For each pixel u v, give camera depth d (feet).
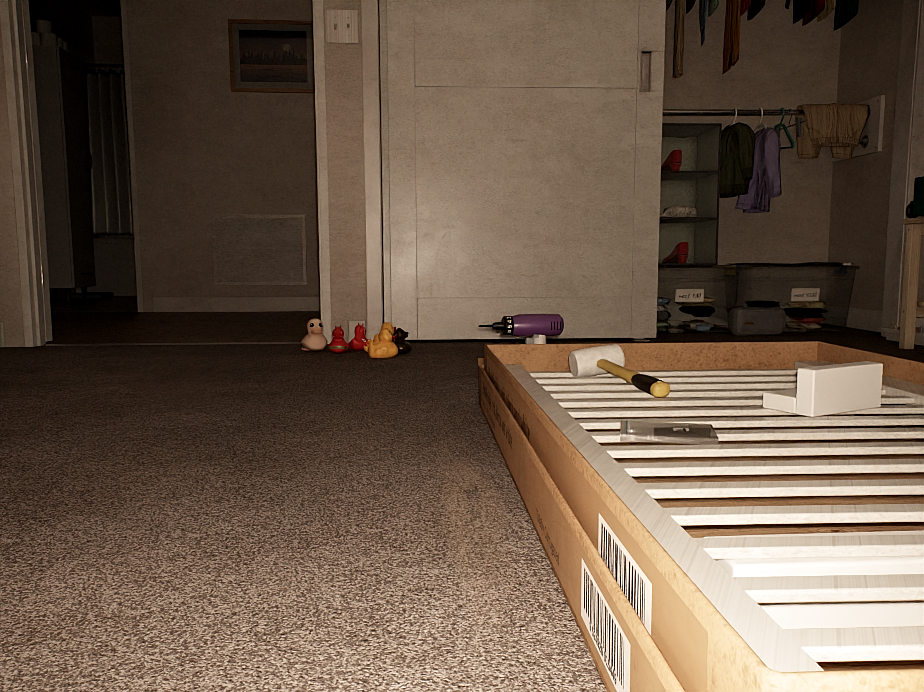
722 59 12.422
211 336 11.113
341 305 10.052
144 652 2.252
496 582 2.711
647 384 4.573
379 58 9.925
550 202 10.135
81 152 20.231
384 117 9.997
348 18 9.653
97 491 3.790
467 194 10.061
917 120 10.186
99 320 13.944
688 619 1.577
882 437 3.613
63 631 2.384
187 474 4.073
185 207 15.842
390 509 3.493
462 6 9.804
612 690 1.961
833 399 3.993
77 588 2.688
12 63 9.506
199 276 16.008
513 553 2.974
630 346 5.929
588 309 10.293
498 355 5.872
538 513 3.103
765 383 4.980
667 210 11.301
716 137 11.191
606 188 10.158
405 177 9.966
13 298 9.806
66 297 19.848
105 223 22.982
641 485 2.771
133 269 22.475
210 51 15.543
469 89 9.919
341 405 5.935
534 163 10.068
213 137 15.725
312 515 3.417
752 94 12.510
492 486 3.836
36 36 19.189
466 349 9.484
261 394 6.422
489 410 5.096
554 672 2.130
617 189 10.168
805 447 3.320
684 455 3.282
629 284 10.315
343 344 9.101
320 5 9.635
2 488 3.853
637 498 2.545
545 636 2.329
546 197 10.125
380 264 9.984
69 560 2.935
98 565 2.885
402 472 4.089
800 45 12.470
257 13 15.517
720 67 12.434
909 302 9.316
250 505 3.560
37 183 10.042
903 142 10.368
